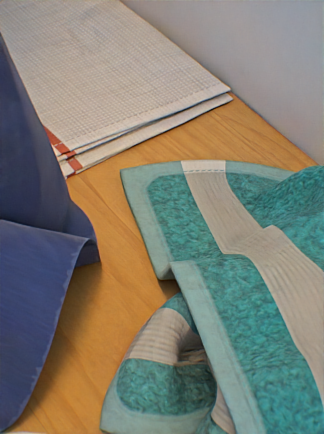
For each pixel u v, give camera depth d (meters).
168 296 0.465
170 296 0.465
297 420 0.362
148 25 0.621
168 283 0.471
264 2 0.541
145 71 0.584
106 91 0.571
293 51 0.536
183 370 0.421
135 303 0.461
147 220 0.495
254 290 0.410
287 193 0.485
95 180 0.523
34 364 0.396
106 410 0.408
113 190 0.518
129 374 0.407
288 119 0.565
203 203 0.506
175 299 0.418
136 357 0.410
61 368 0.431
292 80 0.547
